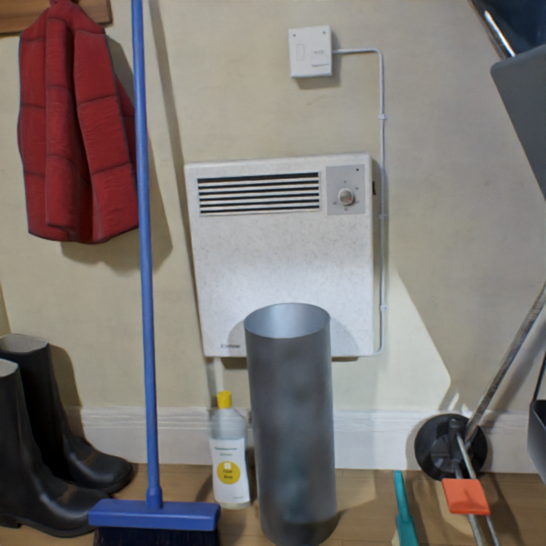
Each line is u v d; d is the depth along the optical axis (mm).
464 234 1071
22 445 1081
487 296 1101
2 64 1101
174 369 1249
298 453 954
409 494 1141
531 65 661
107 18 1030
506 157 1020
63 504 1100
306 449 955
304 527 999
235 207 1027
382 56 994
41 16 1018
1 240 1215
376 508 1107
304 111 1046
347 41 1000
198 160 1102
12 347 1220
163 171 1119
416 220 1076
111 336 1247
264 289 1072
